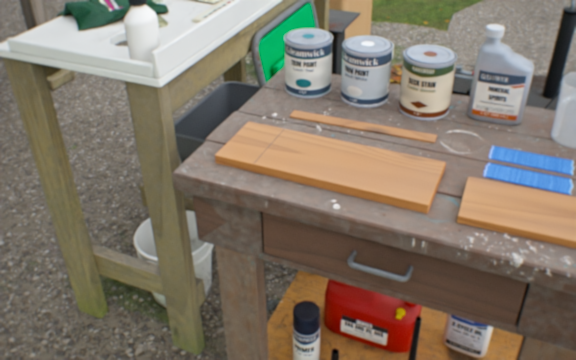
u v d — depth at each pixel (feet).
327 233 3.363
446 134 3.836
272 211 3.328
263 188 3.361
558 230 2.930
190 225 6.385
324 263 3.500
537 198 3.155
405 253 3.201
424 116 3.984
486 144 3.723
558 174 3.429
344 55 4.069
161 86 4.043
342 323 4.884
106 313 6.152
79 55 4.186
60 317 6.116
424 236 2.989
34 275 6.648
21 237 7.211
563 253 2.862
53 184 5.196
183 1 5.417
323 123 3.978
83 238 5.533
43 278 6.605
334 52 7.800
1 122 9.668
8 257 6.898
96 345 5.803
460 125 3.931
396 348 4.789
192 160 3.623
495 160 3.566
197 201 3.688
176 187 3.558
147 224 6.191
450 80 3.890
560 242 2.896
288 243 3.538
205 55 4.587
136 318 6.087
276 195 3.302
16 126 9.566
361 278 3.438
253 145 3.639
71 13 5.108
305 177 3.351
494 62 3.724
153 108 4.207
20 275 6.652
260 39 5.279
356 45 4.062
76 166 8.532
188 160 3.624
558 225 2.963
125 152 8.833
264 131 3.782
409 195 3.175
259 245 3.663
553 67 6.831
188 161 3.615
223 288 4.043
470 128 3.896
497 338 4.972
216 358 5.647
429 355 4.838
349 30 10.427
